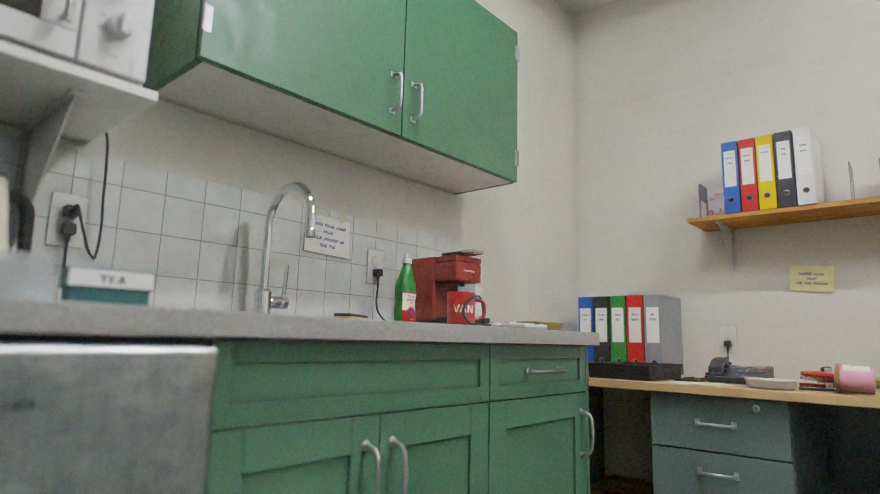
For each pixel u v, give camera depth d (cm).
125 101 103.9
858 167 224.1
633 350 245.1
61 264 122.1
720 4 269.0
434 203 217.4
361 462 109.8
